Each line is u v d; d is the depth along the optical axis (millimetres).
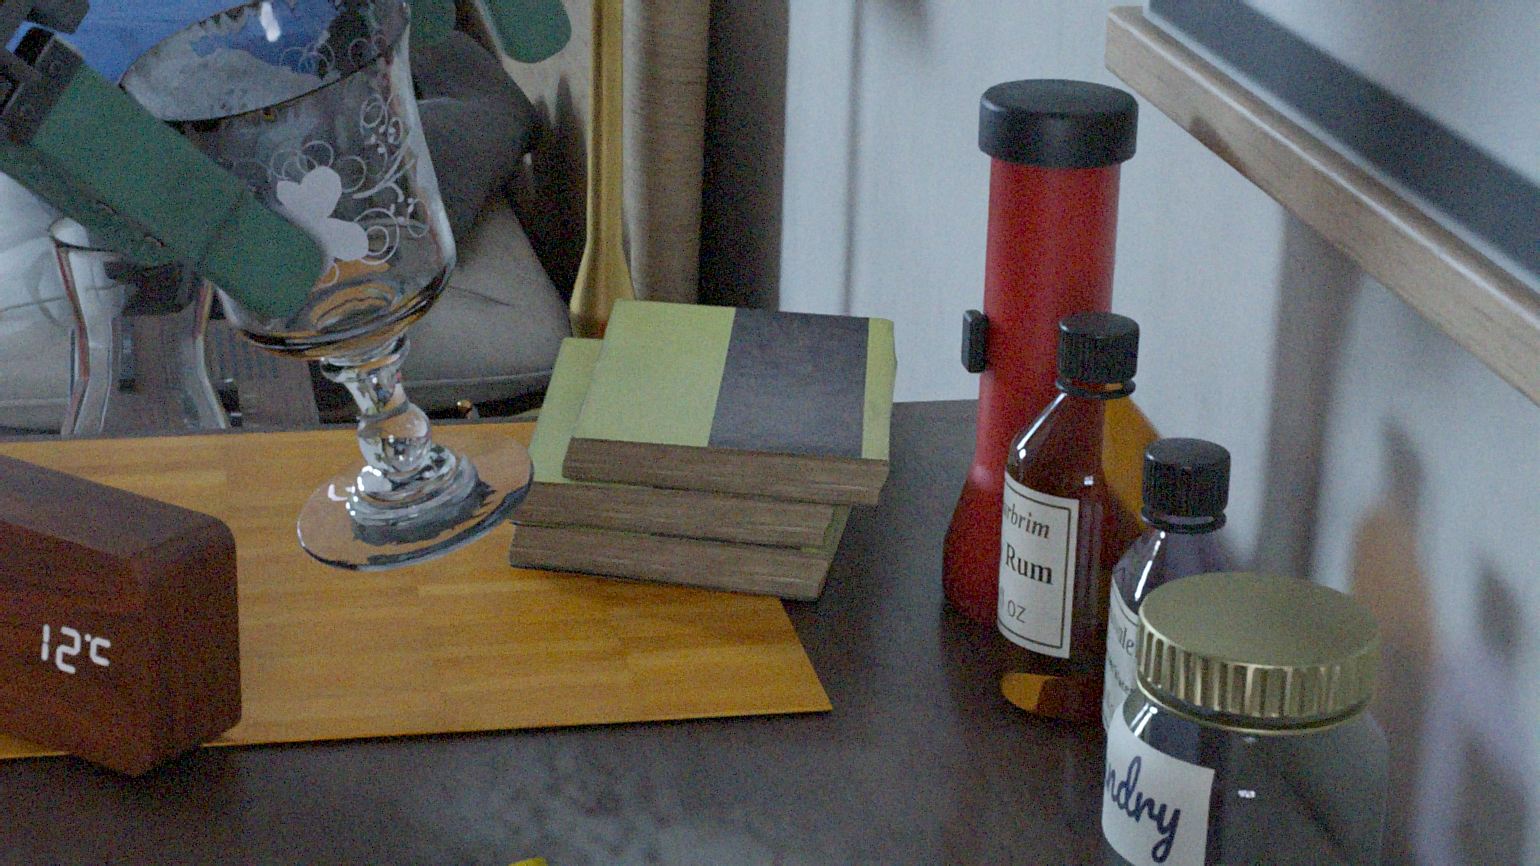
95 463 1158
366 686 975
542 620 1028
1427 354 882
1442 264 809
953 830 896
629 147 1861
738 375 1114
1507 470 831
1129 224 1154
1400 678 911
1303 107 926
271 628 1016
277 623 1020
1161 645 794
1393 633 915
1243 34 975
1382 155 866
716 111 2030
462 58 2255
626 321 1166
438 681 980
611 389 1091
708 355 1134
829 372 1124
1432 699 888
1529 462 817
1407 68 847
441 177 2053
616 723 959
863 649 1018
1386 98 862
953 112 1410
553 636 1016
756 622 1032
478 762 930
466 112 2157
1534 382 756
